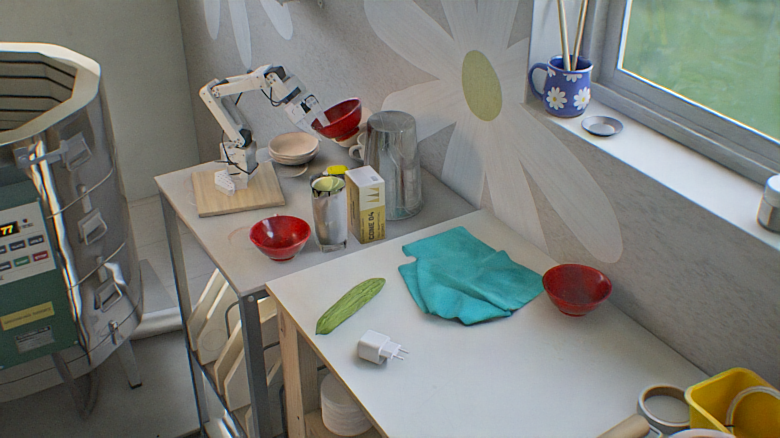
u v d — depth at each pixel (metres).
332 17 2.194
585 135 1.490
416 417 1.307
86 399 2.571
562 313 1.511
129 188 3.599
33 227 1.992
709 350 1.362
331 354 1.430
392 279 1.605
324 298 1.558
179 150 3.637
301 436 1.732
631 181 1.408
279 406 1.886
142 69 3.387
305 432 1.708
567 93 1.513
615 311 1.518
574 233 1.577
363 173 1.700
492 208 1.795
